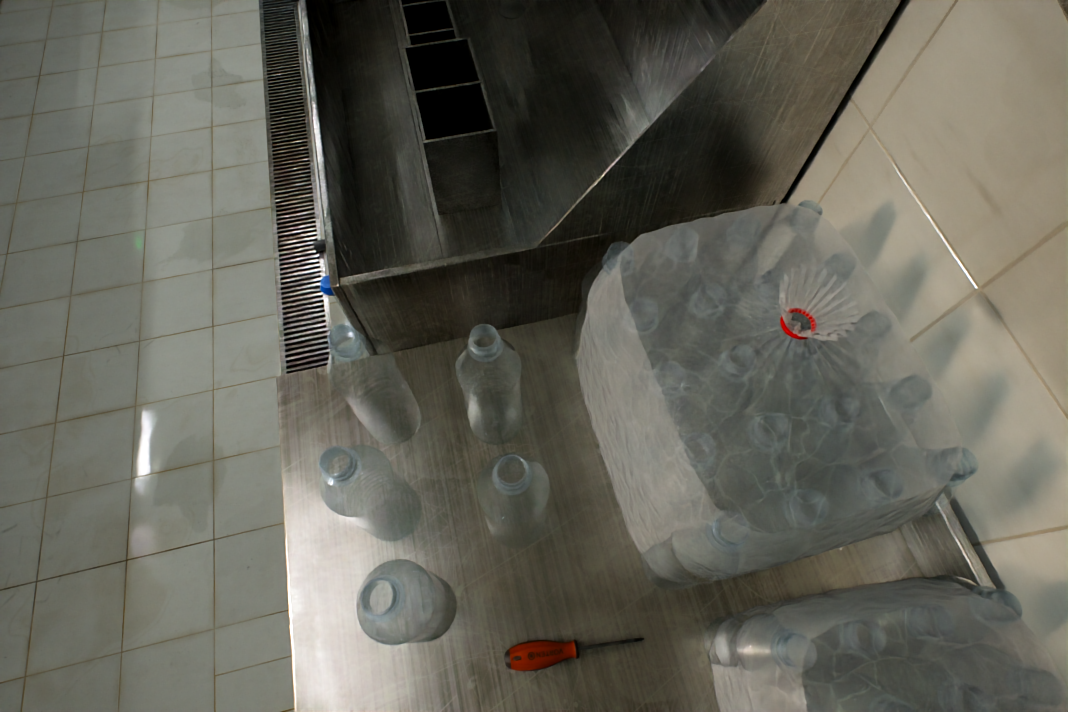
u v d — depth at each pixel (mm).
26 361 1610
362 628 603
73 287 1716
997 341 507
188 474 1477
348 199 914
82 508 1438
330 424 700
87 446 1507
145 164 1927
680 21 899
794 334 448
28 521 1423
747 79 557
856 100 609
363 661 590
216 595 1354
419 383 724
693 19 858
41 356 1618
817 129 647
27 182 1889
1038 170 442
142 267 1749
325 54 1013
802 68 561
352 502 660
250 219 1831
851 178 640
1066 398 459
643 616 611
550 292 826
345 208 864
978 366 532
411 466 678
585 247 746
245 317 1678
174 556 1391
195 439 1517
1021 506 519
